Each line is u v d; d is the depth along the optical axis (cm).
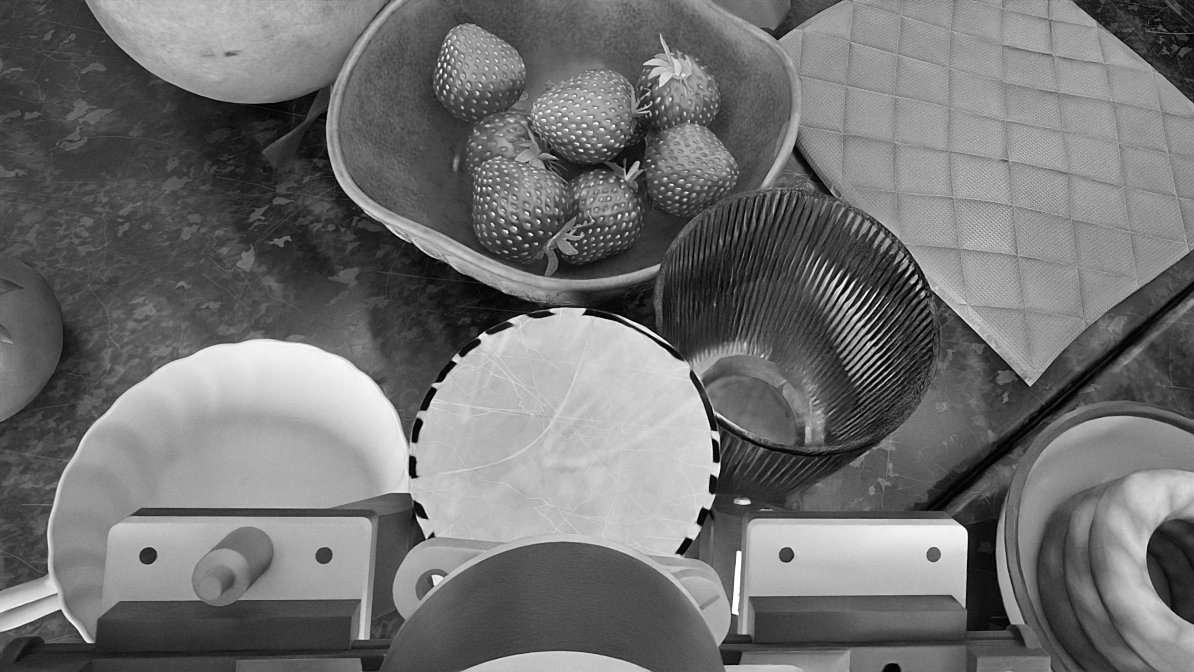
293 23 33.8
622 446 25.2
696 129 38.5
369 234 39.3
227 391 32.3
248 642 17.1
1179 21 55.7
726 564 24.1
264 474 32.7
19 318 31.5
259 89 35.7
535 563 15.2
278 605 17.7
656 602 14.8
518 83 39.3
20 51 41.2
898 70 48.8
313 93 42.7
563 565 15.1
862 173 44.7
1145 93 50.9
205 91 35.5
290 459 33.0
